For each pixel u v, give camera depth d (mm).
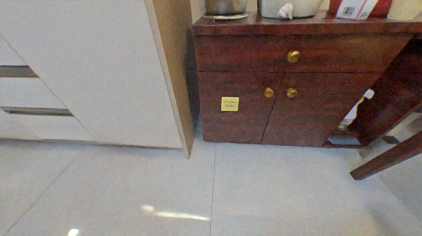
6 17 370
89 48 406
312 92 526
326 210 574
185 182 675
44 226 558
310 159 749
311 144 720
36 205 616
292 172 698
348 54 430
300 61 456
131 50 400
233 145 831
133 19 348
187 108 686
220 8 410
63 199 632
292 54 416
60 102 562
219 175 696
